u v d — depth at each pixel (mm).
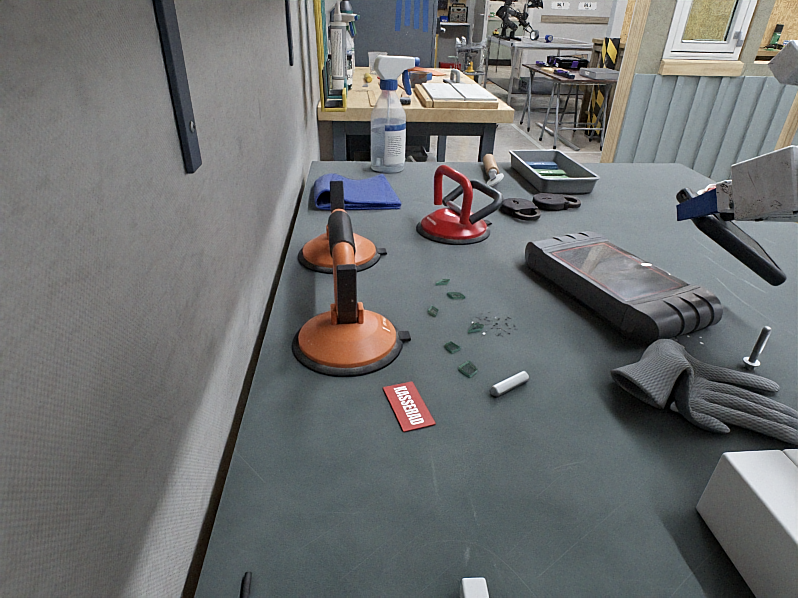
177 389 338
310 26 1354
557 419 455
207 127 415
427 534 354
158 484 305
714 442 436
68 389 213
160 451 308
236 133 513
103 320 242
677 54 3048
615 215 901
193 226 376
